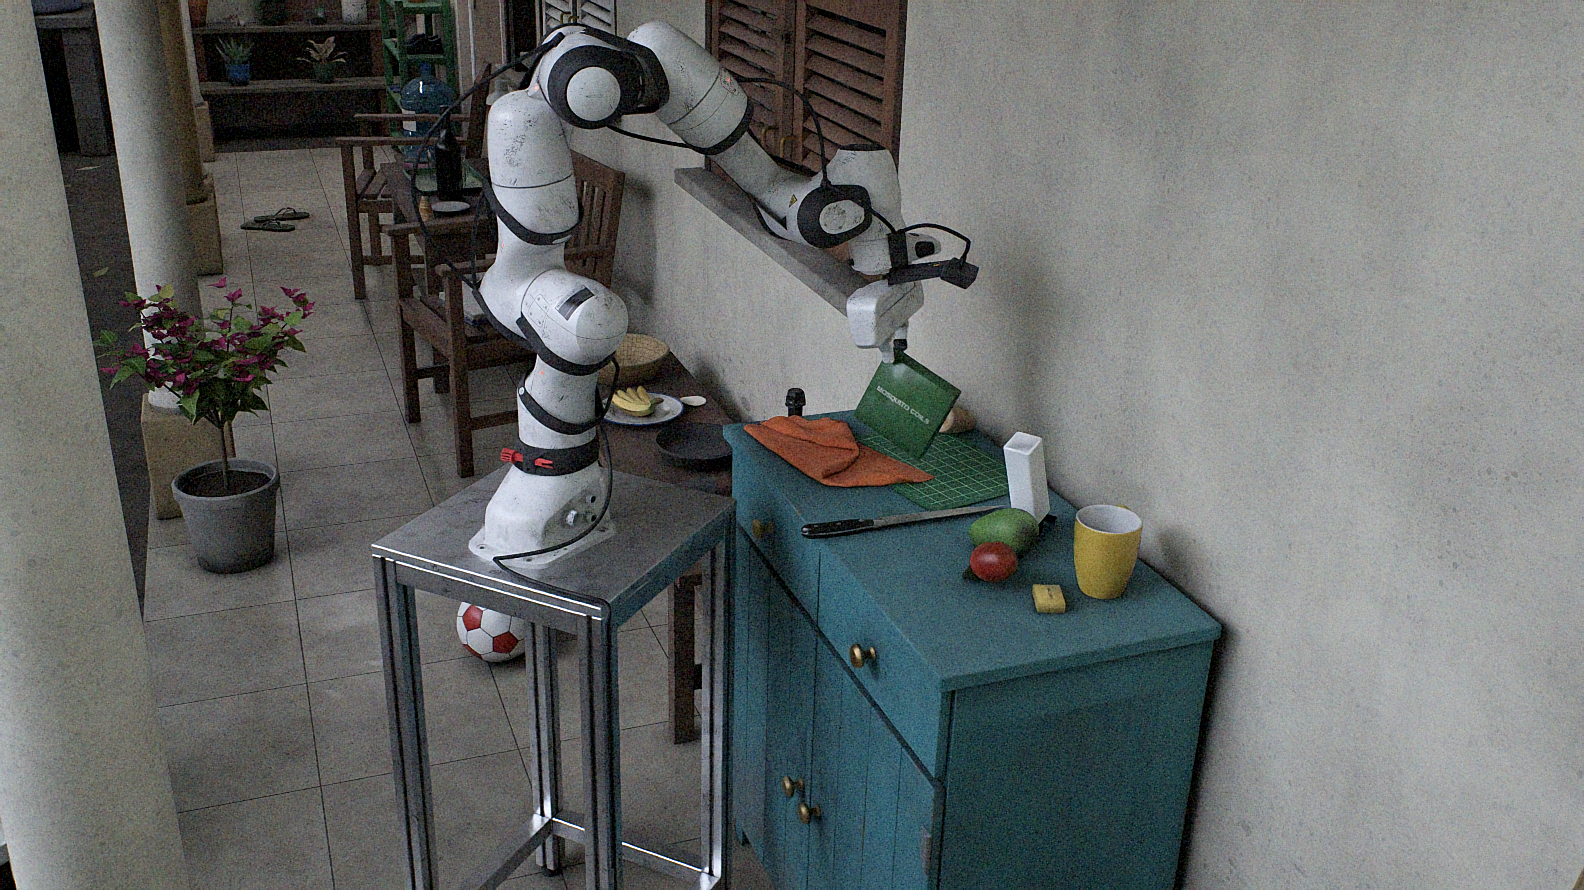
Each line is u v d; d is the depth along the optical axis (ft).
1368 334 5.360
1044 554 6.829
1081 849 6.541
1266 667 6.152
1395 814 5.522
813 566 7.167
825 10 9.816
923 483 7.500
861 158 6.757
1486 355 4.857
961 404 8.551
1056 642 6.095
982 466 7.718
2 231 3.700
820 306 10.484
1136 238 6.679
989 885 6.419
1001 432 8.126
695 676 10.052
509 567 6.680
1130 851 6.663
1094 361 7.137
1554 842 4.828
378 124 29.215
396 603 6.917
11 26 3.608
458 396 13.792
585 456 6.858
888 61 8.969
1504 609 4.911
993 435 8.219
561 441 6.779
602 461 11.076
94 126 26.350
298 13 28.893
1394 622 5.408
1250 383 6.032
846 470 7.632
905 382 7.214
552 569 6.674
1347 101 5.321
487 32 22.365
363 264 19.030
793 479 7.531
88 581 4.135
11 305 3.768
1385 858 5.603
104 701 4.271
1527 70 4.572
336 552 12.654
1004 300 7.916
